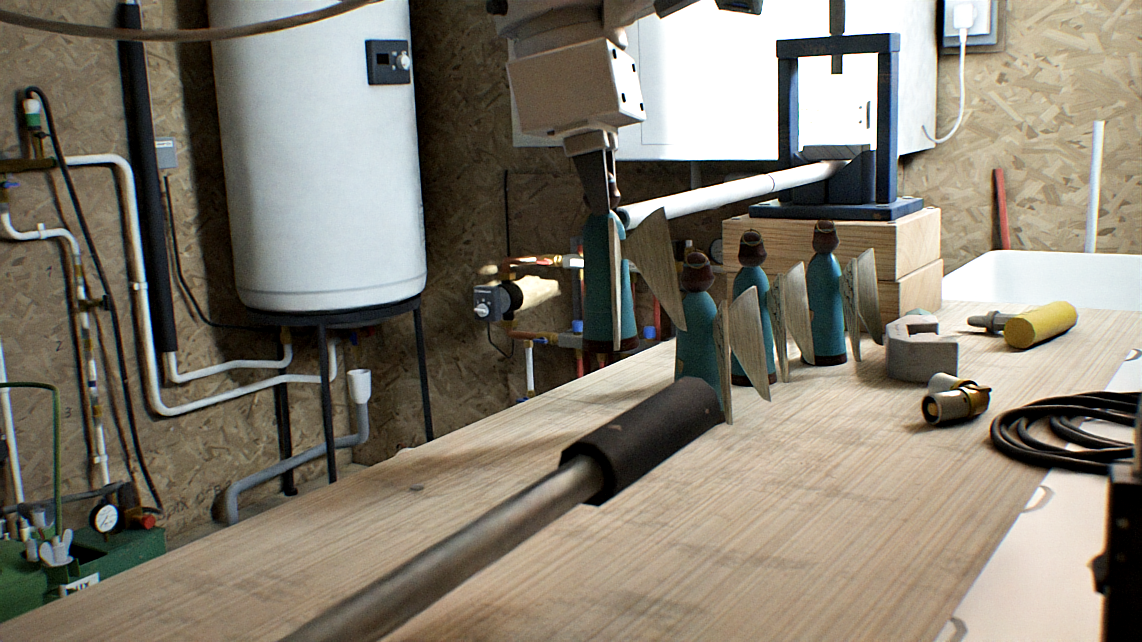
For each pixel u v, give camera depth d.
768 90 2.187
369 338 3.481
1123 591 0.384
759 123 2.210
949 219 2.466
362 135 2.822
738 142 2.242
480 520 0.420
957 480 0.650
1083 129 2.288
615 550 0.572
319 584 0.546
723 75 2.232
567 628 0.491
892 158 1.061
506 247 3.108
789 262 1.064
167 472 3.032
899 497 0.628
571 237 2.950
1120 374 0.852
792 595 0.513
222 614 0.518
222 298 3.142
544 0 0.681
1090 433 0.697
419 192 3.040
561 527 0.605
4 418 2.567
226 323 3.160
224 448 3.187
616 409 0.825
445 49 3.115
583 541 0.585
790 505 0.623
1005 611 0.484
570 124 0.673
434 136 3.193
